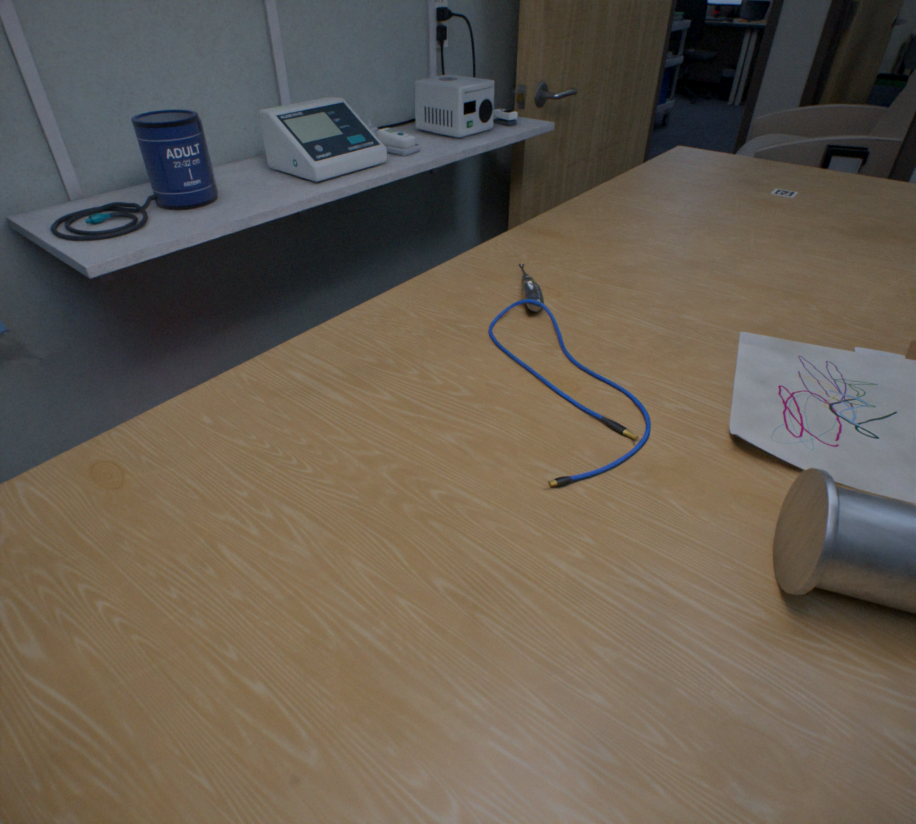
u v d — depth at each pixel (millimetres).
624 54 2001
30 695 419
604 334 813
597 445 630
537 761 383
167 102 1149
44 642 451
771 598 479
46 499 570
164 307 1306
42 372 1170
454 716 406
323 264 1593
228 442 636
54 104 1016
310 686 423
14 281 1074
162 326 1320
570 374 736
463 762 383
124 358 1283
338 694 418
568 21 1690
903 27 4581
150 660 439
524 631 457
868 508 437
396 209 1715
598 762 383
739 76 6274
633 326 831
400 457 616
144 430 653
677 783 373
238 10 1180
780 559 492
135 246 908
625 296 903
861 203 1234
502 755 386
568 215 1186
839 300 890
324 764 382
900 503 447
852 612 469
